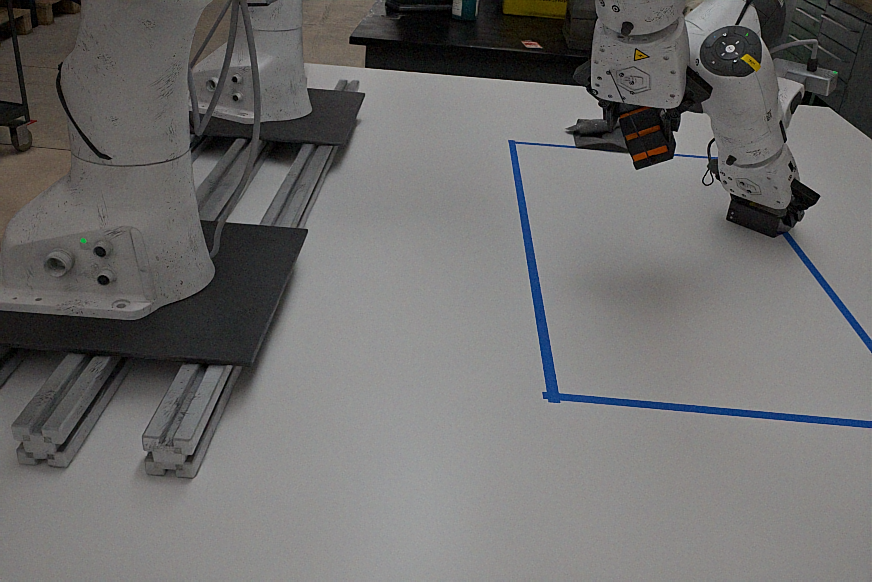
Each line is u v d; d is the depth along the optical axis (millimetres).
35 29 5771
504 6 2733
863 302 1056
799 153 1585
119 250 797
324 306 946
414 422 772
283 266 923
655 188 1360
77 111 755
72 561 600
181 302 839
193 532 633
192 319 812
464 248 1107
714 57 982
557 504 690
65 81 751
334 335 893
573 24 2345
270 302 852
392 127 1538
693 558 648
